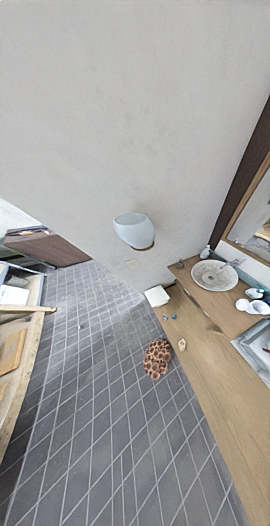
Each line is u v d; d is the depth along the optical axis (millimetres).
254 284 830
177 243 801
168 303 1419
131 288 1839
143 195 435
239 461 835
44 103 250
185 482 944
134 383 1171
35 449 1037
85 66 247
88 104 266
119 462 982
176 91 307
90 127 283
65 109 260
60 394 1164
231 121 399
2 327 1345
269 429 891
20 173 289
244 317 726
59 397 1156
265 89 391
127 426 1049
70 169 311
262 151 455
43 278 1949
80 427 1063
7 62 225
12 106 242
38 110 251
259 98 398
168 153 376
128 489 941
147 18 252
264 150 450
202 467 966
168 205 519
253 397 958
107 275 2026
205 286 831
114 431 1042
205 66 308
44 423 1090
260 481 813
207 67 310
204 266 957
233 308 762
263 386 991
